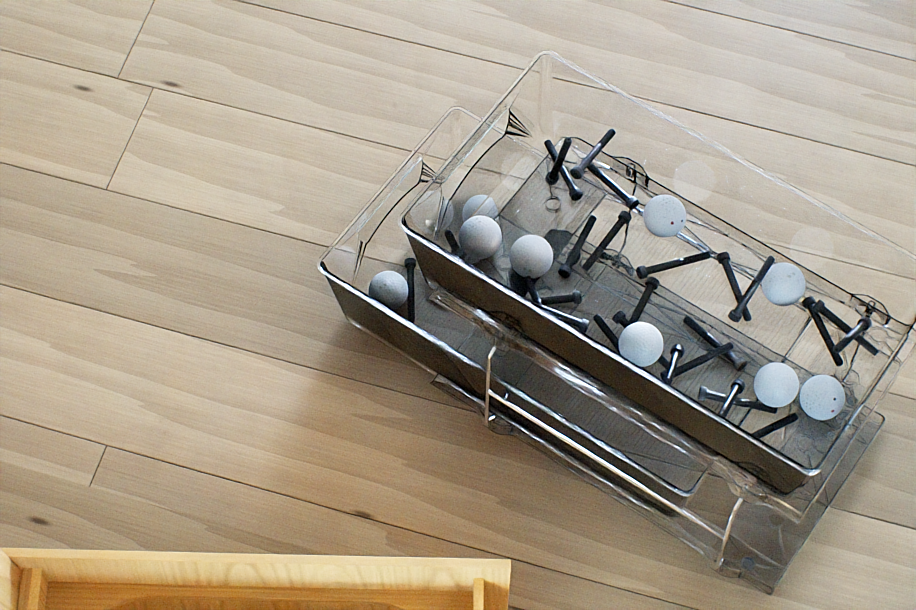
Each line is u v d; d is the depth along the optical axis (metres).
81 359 2.126
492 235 1.941
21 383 2.110
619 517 2.037
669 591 1.996
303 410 2.097
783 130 2.283
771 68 2.327
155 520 2.032
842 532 2.030
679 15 2.366
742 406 1.883
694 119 2.290
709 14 2.367
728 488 2.054
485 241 1.938
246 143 2.268
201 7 2.367
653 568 2.009
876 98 2.307
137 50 2.334
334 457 2.069
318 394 2.106
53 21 2.356
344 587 1.605
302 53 2.333
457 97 2.303
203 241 2.202
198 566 1.573
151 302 2.162
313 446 2.076
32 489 2.048
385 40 2.344
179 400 2.102
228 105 2.296
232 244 2.200
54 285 2.172
